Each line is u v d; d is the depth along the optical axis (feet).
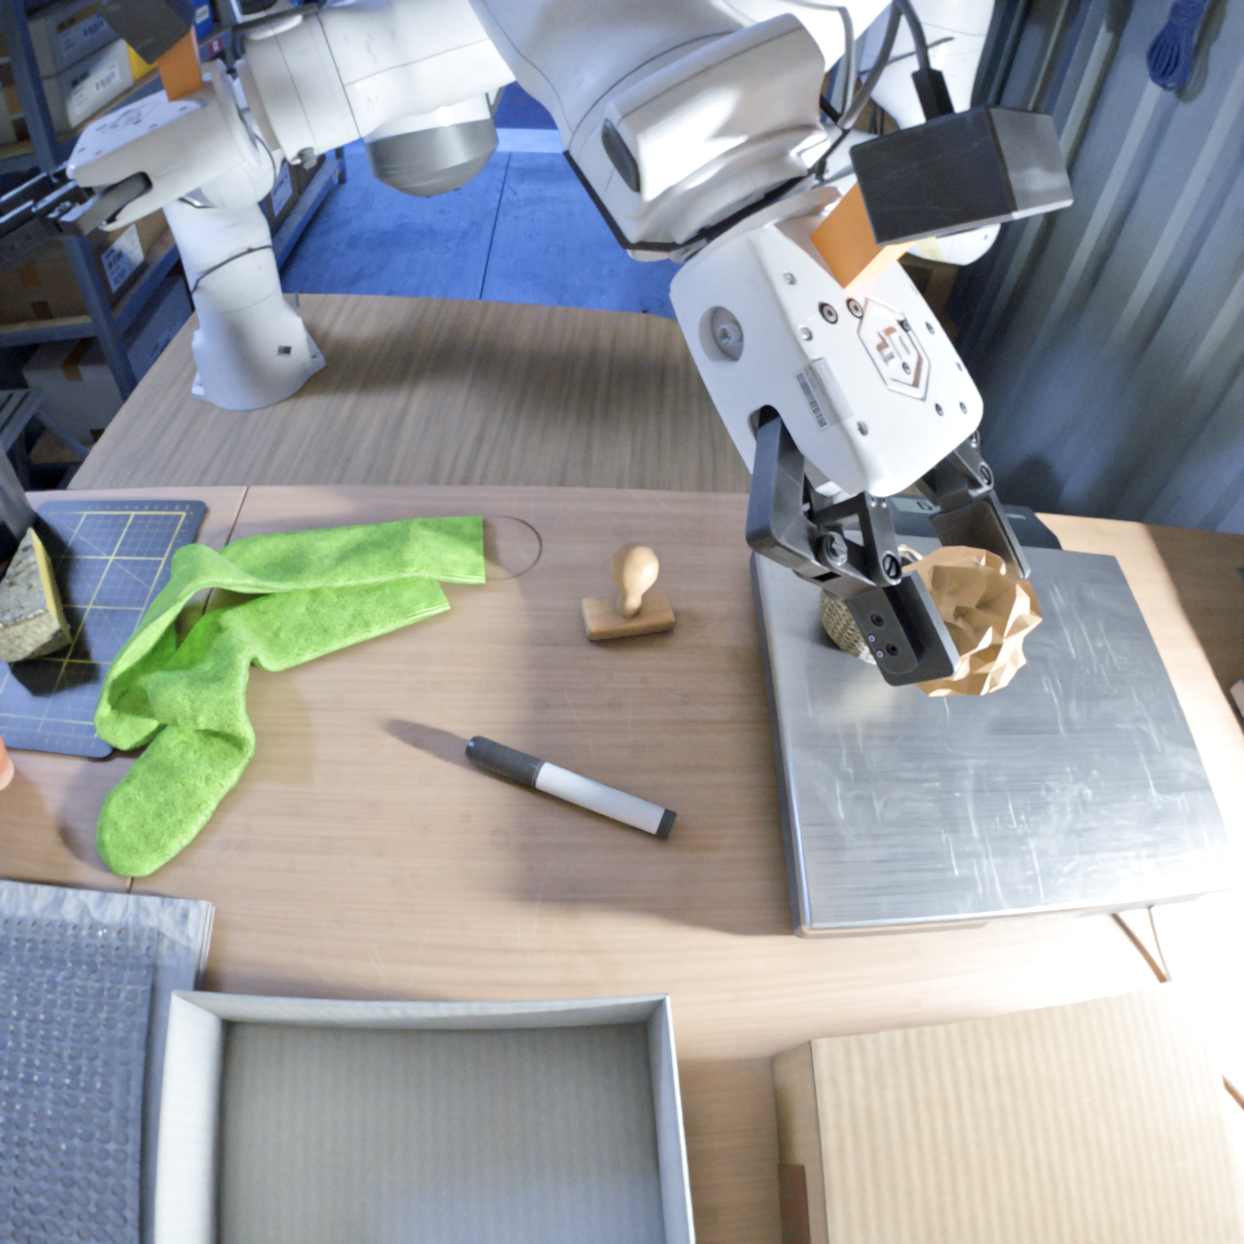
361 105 1.262
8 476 1.710
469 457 2.979
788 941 1.433
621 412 3.223
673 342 3.584
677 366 3.466
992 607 0.896
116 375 4.797
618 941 1.409
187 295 5.993
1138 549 2.222
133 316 4.801
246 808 1.483
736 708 1.743
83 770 1.477
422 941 1.370
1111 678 1.660
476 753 1.560
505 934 1.396
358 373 3.257
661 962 1.391
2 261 1.182
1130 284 3.570
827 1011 1.354
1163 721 1.598
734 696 1.761
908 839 1.385
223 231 2.529
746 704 1.751
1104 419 3.988
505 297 7.986
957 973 1.409
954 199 0.615
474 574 1.862
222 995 1.042
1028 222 4.478
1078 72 3.432
